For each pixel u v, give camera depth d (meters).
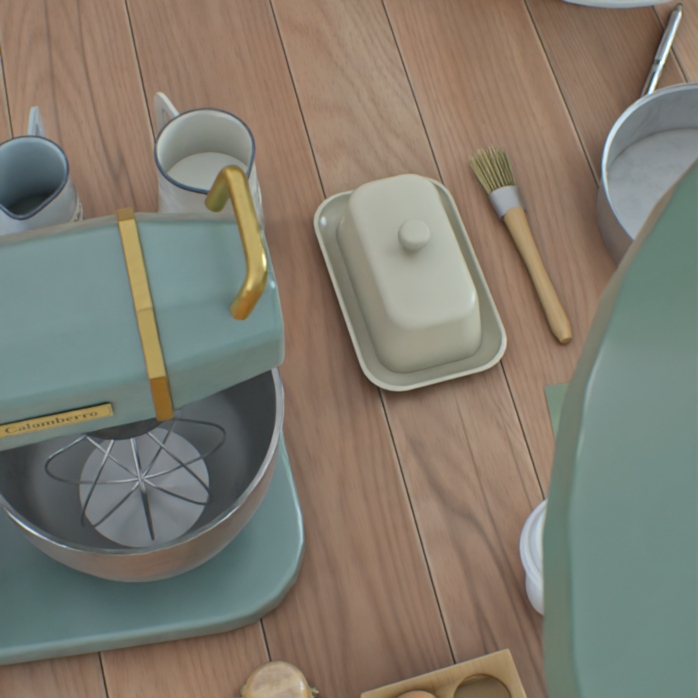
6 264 0.824
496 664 1.057
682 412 0.289
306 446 1.166
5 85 1.325
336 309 1.222
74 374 0.817
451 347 1.178
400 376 1.188
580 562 0.289
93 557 0.941
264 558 1.085
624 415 0.298
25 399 0.817
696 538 0.274
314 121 1.308
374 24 1.360
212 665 1.083
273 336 0.849
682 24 1.373
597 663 0.278
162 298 0.820
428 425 1.177
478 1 1.377
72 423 0.852
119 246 0.832
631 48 1.357
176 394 0.856
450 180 1.283
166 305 0.819
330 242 1.241
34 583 1.070
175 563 0.966
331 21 1.360
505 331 1.217
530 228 1.263
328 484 1.152
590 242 1.258
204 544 0.961
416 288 1.157
